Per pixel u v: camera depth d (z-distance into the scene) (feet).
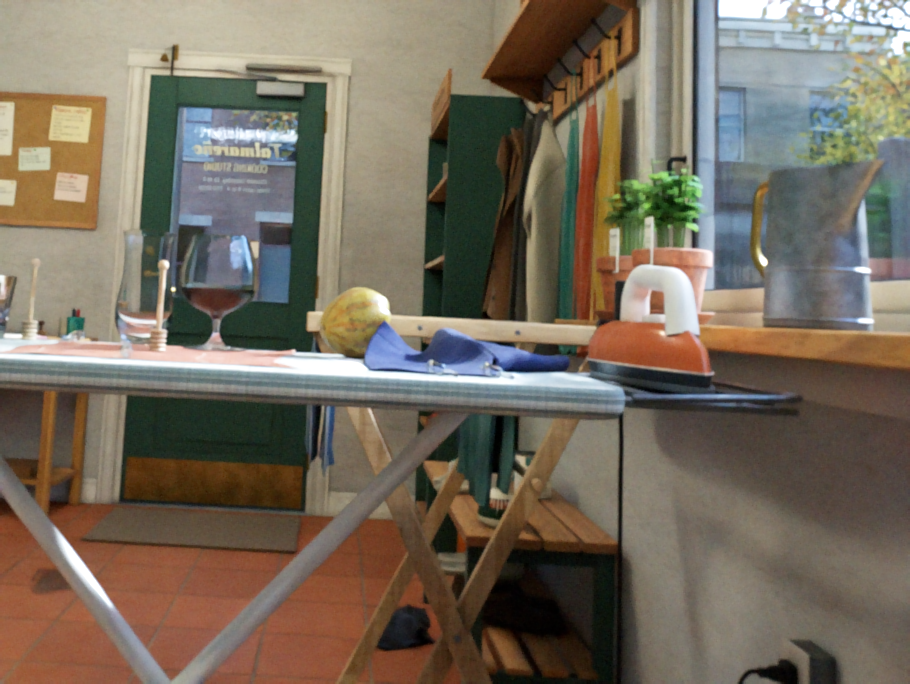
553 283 8.619
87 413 13.878
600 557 6.809
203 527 12.464
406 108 14.339
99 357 3.051
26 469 12.771
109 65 14.499
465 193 11.265
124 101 14.428
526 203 8.719
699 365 3.102
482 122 11.364
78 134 14.330
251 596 9.668
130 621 8.731
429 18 14.501
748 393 4.931
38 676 7.364
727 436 5.167
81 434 13.602
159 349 3.565
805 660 3.971
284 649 8.217
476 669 4.405
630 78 7.274
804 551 4.273
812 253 3.408
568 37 8.912
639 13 7.126
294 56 14.406
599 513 7.538
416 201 14.168
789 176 3.510
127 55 14.513
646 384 3.315
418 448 3.332
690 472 5.673
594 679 6.737
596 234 7.279
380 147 14.275
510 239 9.958
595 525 7.292
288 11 14.552
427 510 9.822
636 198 5.711
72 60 14.519
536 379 3.087
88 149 14.309
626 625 6.731
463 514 7.448
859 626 3.806
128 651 3.453
